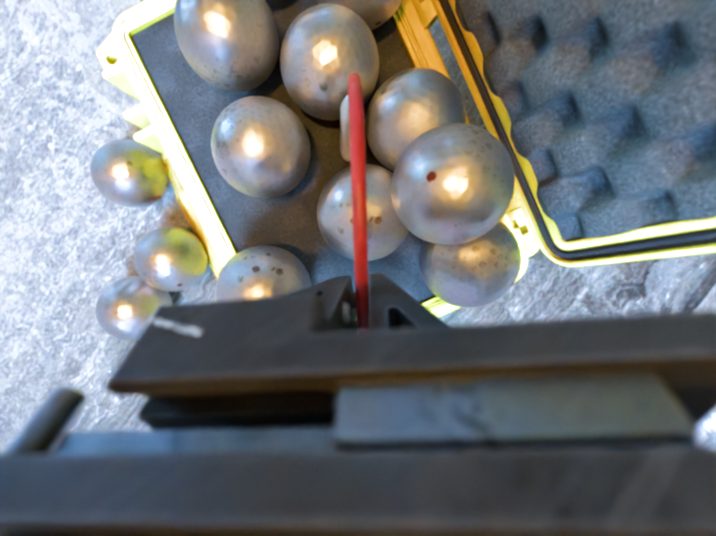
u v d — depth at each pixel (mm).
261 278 131
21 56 230
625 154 114
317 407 52
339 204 129
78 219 237
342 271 170
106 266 239
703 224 104
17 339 244
